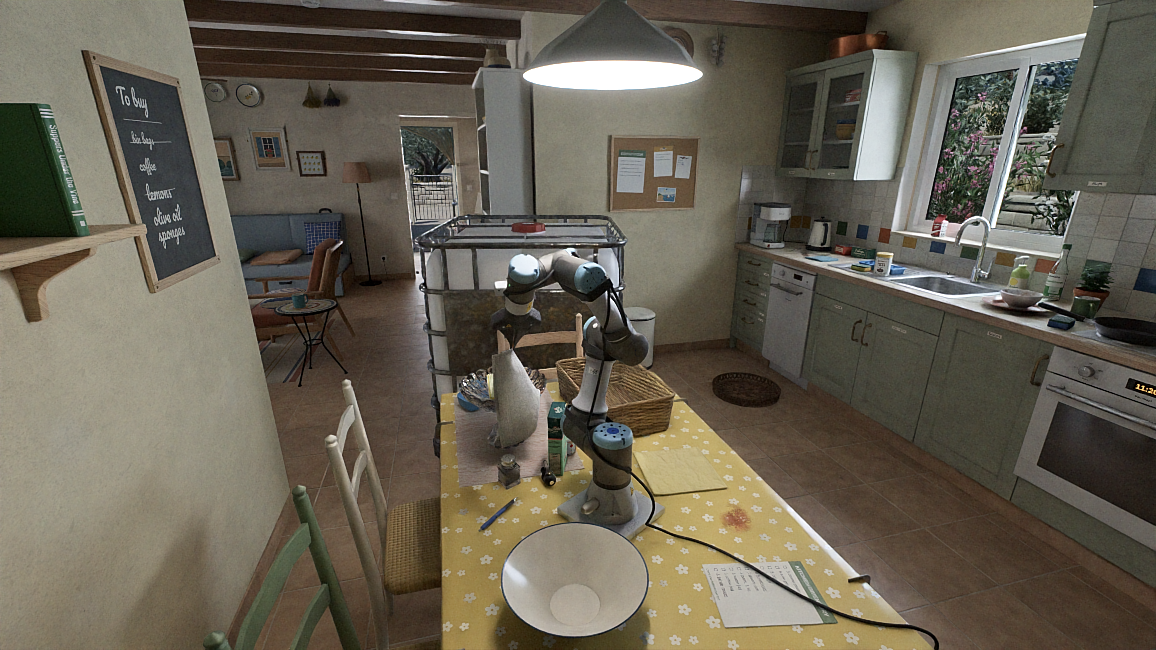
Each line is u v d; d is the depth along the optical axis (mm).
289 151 6114
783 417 3208
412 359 4134
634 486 1307
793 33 3701
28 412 966
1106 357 1825
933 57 3002
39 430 987
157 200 1441
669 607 954
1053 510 2066
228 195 6096
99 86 1228
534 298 1147
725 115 3764
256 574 1897
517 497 1256
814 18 3338
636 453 1440
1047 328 2032
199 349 1633
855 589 995
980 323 2290
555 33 3301
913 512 2345
